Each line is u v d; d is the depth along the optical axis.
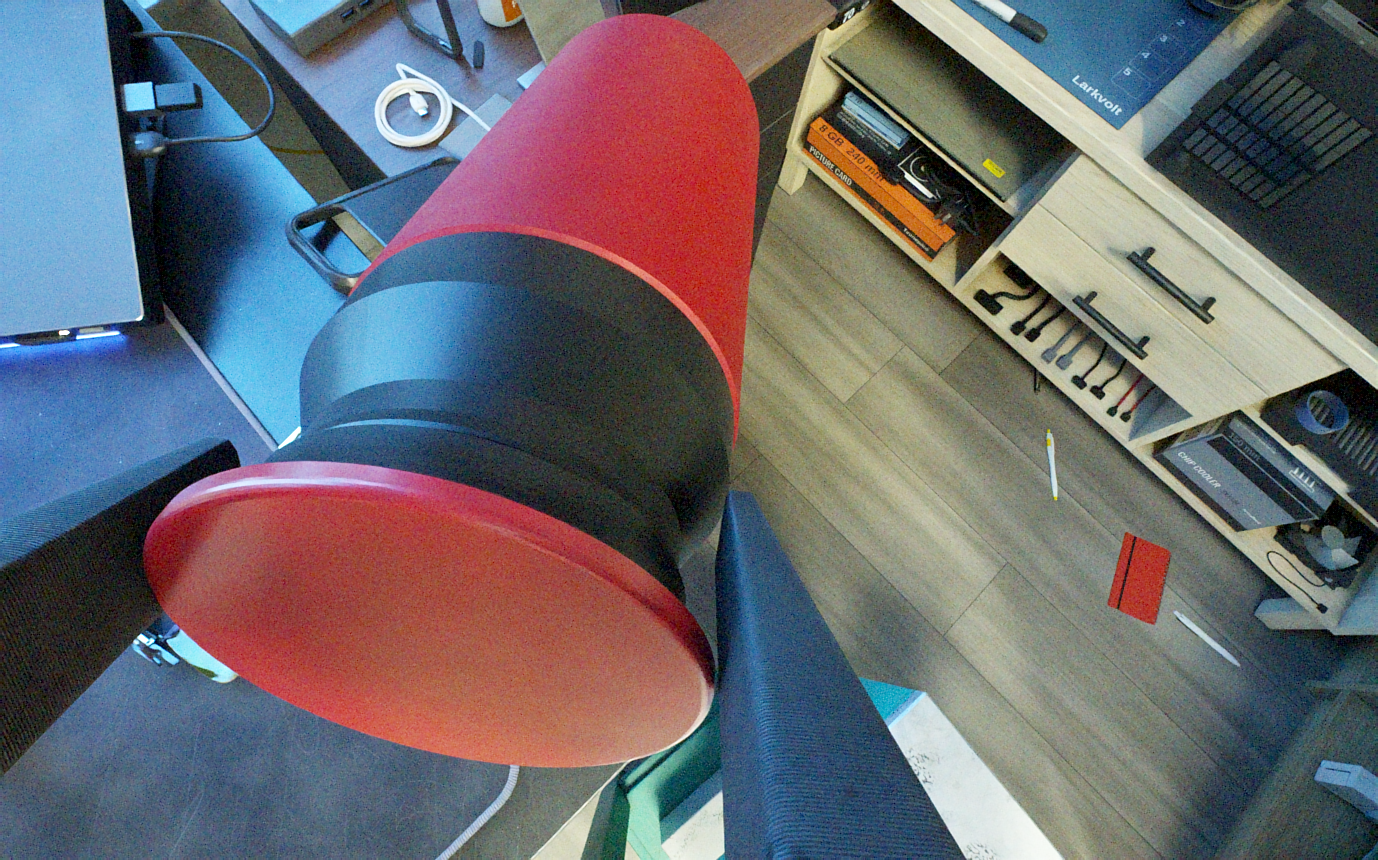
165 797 0.372
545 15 0.505
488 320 0.082
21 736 0.064
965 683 1.124
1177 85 0.808
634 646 0.073
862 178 1.172
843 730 0.055
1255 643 1.168
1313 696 1.146
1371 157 0.609
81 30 0.416
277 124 0.912
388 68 0.582
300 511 0.061
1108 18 0.832
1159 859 1.057
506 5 0.579
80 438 0.430
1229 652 1.161
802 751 0.052
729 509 0.091
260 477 0.061
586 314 0.085
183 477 0.084
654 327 0.091
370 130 0.562
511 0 0.578
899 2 0.850
